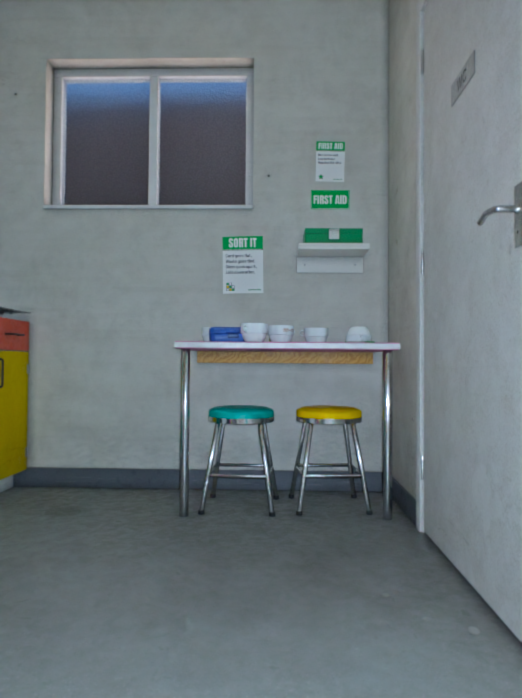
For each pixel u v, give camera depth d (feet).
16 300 9.886
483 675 3.955
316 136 9.818
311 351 9.361
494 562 4.918
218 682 3.843
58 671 3.964
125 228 9.867
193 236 9.830
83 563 6.087
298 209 9.793
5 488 9.487
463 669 4.031
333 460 9.664
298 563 6.137
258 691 3.742
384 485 7.903
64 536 7.020
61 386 9.825
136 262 9.846
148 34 9.946
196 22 9.928
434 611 4.972
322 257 9.742
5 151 9.961
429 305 7.082
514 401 4.526
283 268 9.773
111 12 9.974
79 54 9.970
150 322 9.811
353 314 9.720
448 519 6.239
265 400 9.722
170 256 9.832
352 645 4.362
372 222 9.752
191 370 9.770
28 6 10.018
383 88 9.808
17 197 9.933
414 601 5.178
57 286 9.872
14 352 9.279
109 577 5.698
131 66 10.207
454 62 6.139
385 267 9.726
